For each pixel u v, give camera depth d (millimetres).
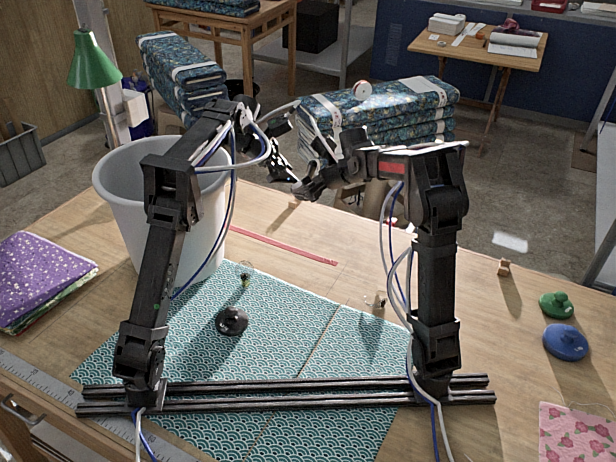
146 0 3219
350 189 2702
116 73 1139
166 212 824
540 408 924
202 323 1068
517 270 1227
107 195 965
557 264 2446
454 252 795
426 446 860
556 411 919
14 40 2866
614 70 3022
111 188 1095
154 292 825
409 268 845
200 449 846
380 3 3738
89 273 1177
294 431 876
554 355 1015
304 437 868
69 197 2808
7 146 2797
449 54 2929
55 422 1009
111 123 1448
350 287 1166
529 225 2696
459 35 3227
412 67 3901
